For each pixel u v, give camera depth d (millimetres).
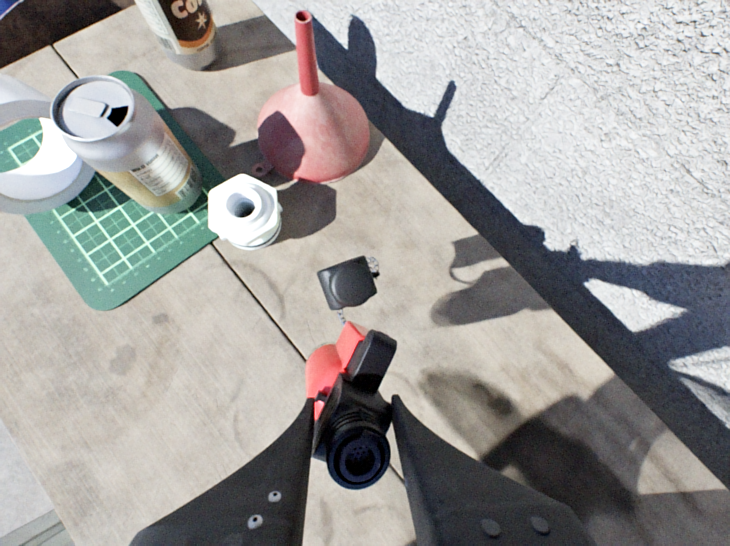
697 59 230
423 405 317
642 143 290
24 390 294
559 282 490
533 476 306
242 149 373
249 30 417
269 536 79
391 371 323
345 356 178
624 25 248
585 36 271
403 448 121
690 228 303
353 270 203
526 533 80
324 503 289
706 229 293
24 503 965
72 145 234
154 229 337
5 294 313
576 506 303
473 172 482
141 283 323
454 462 104
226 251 341
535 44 307
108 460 285
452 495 90
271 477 97
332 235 354
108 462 285
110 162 242
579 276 451
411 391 319
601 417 327
